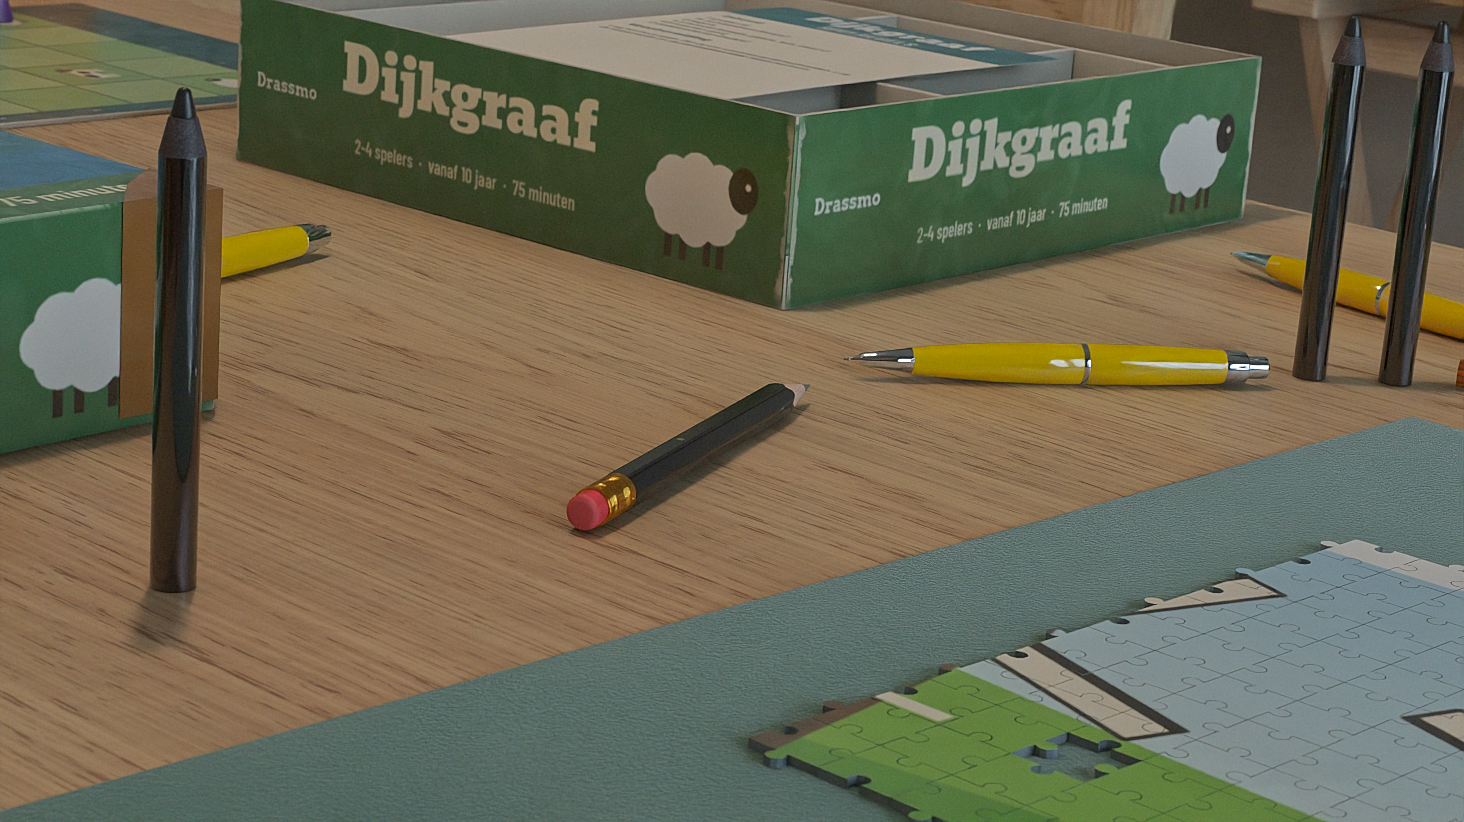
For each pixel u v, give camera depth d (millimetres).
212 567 717
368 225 1092
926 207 1057
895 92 1128
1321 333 965
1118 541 781
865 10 1327
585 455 830
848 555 761
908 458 850
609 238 1059
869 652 686
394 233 1082
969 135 1066
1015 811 597
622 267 1056
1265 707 664
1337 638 712
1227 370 948
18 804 577
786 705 650
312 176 1160
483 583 720
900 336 988
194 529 696
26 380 790
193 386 686
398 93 1120
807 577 742
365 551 737
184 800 578
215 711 630
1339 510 822
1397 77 2745
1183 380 947
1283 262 1098
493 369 911
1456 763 639
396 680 654
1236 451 882
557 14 1299
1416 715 666
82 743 608
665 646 680
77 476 779
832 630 699
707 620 699
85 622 675
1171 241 1168
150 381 823
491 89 1087
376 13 1221
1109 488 836
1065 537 781
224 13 1553
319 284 999
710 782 605
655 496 798
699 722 637
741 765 615
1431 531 810
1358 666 694
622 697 647
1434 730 657
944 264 1073
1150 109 1150
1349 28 942
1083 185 1128
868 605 718
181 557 695
